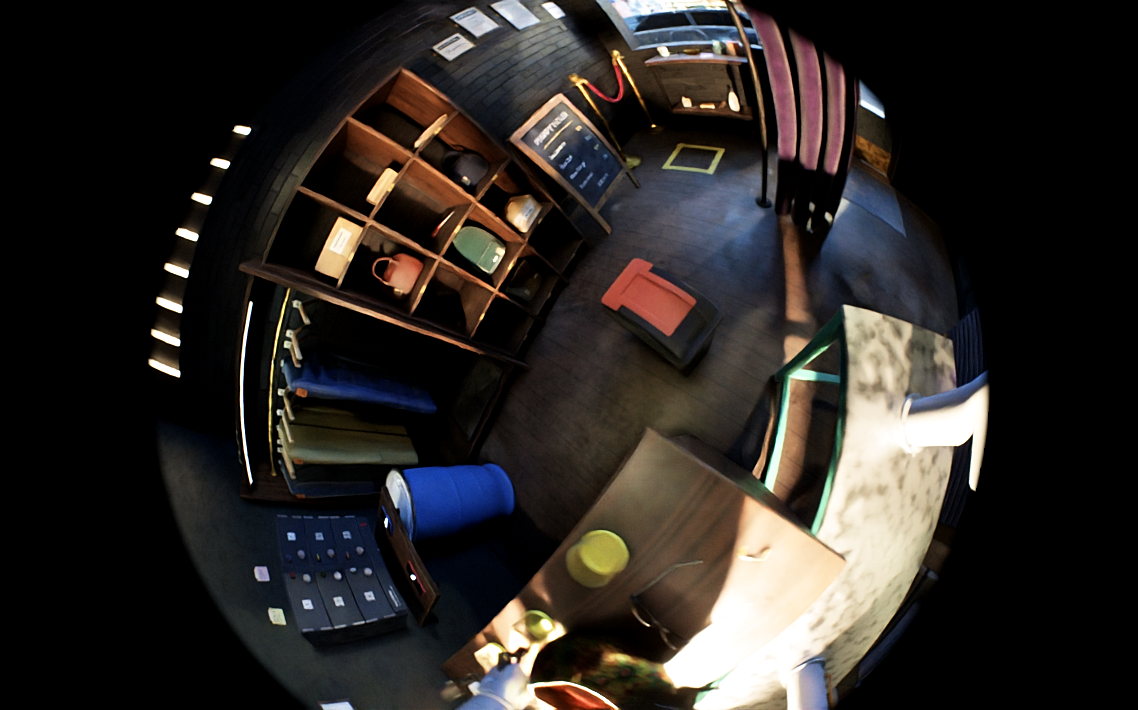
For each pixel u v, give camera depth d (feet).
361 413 4.202
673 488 1.024
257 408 2.262
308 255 2.269
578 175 4.059
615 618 0.979
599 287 5.047
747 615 0.645
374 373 3.665
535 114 2.943
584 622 1.054
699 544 0.896
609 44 2.405
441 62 1.454
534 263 5.169
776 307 3.146
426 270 3.314
